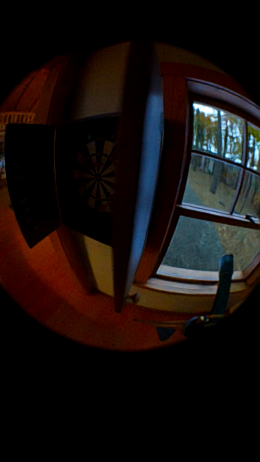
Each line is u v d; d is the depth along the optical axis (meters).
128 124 0.055
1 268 0.684
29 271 1.025
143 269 0.599
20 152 0.262
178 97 0.278
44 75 1.844
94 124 0.399
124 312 0.869
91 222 0.593
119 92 0.357
